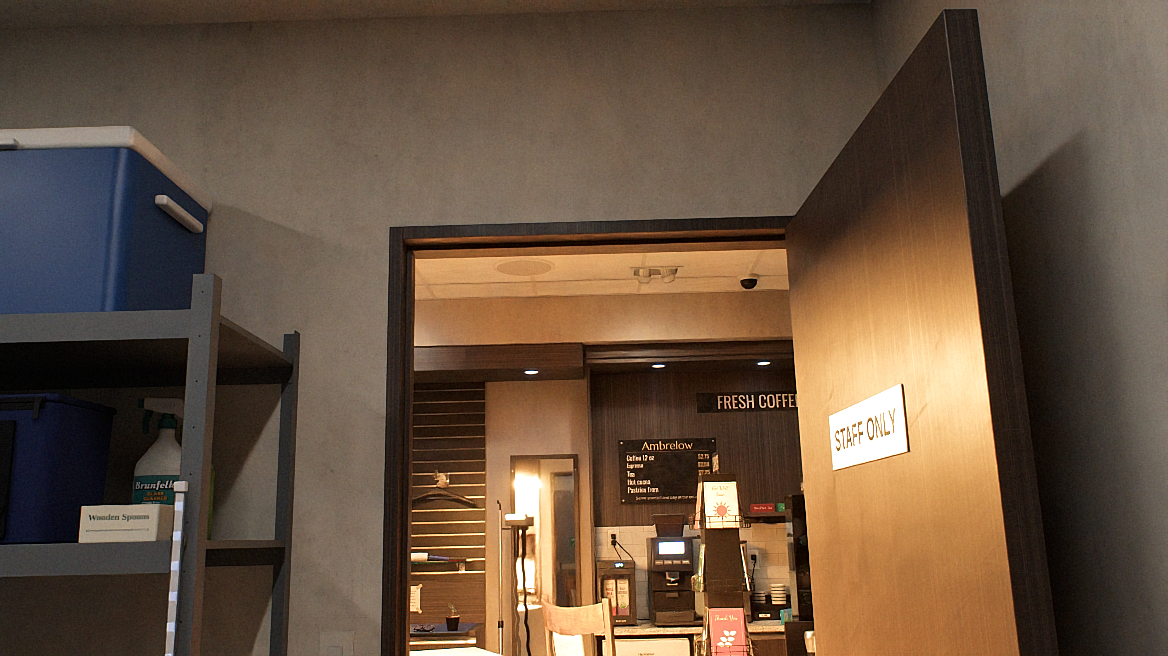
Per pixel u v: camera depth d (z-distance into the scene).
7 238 1.701
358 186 2.141
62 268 1.687
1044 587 1.066
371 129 2.170
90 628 1.942
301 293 2.089
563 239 2.137
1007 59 1.511
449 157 2.152
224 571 1.962
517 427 6.076
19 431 1.593
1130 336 1.188
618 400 6.082
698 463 5.973
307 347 2.062
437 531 5.921
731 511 3.698
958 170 1.184
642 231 2.101
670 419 6.049
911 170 1.340
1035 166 1.427
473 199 2.129
